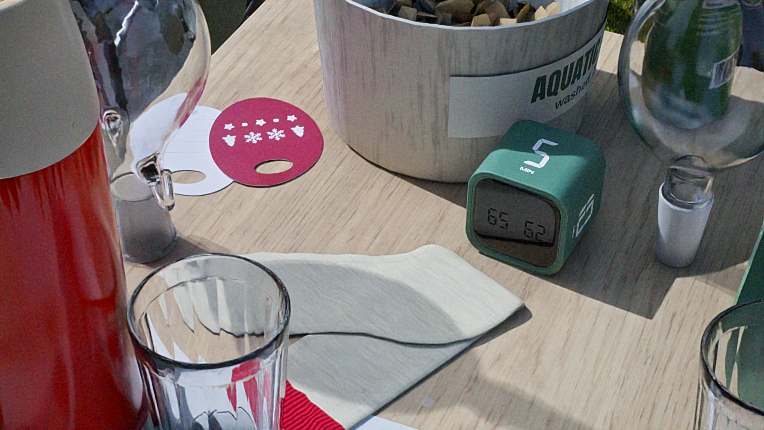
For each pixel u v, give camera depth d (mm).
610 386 749
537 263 809
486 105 826
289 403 734
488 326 775
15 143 556
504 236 809
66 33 558
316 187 869
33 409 647
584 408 737
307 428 721
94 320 633
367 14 805
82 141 580
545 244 798
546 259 804
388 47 811
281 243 830
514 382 751
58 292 609
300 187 869
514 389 747
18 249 588
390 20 795
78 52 569
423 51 803
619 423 730
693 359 765
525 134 812
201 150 894
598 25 847
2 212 574
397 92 832
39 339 621
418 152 858
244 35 992
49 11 547
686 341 775
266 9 1018
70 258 604
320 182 873
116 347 656
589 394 745
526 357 764
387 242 832
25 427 654
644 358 765
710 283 810
